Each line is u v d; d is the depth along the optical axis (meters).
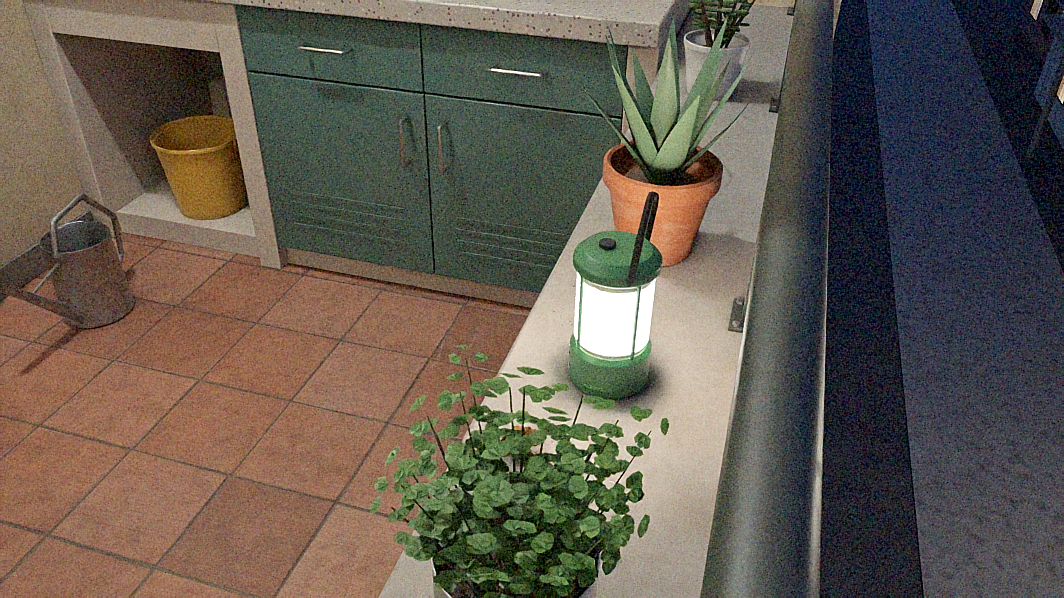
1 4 2.229
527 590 0.537
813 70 0.693
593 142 2.011
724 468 0.338
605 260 0.857
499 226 2.216
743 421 0.350
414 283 2.458
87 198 2.241
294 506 1.769
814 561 0.294
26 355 2.179
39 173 2.442
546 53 1.928
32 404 2.023
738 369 0.395
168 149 2.632
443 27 1.968
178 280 2.478
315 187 2.332
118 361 2.166
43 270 2.502
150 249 2.623
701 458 0.866
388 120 2.147
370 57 2.067
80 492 1.794
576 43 1.894
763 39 2.037
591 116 1.977
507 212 2.189
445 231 2.281
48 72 2.391
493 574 0.533
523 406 0.613
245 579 1.617
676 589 0.734
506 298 2.387
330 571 1.634
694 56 1.659
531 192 2.136
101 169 2.575
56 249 2.144
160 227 2.644
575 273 1.156
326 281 2.483
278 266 2.528
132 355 2.183
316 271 2.527
